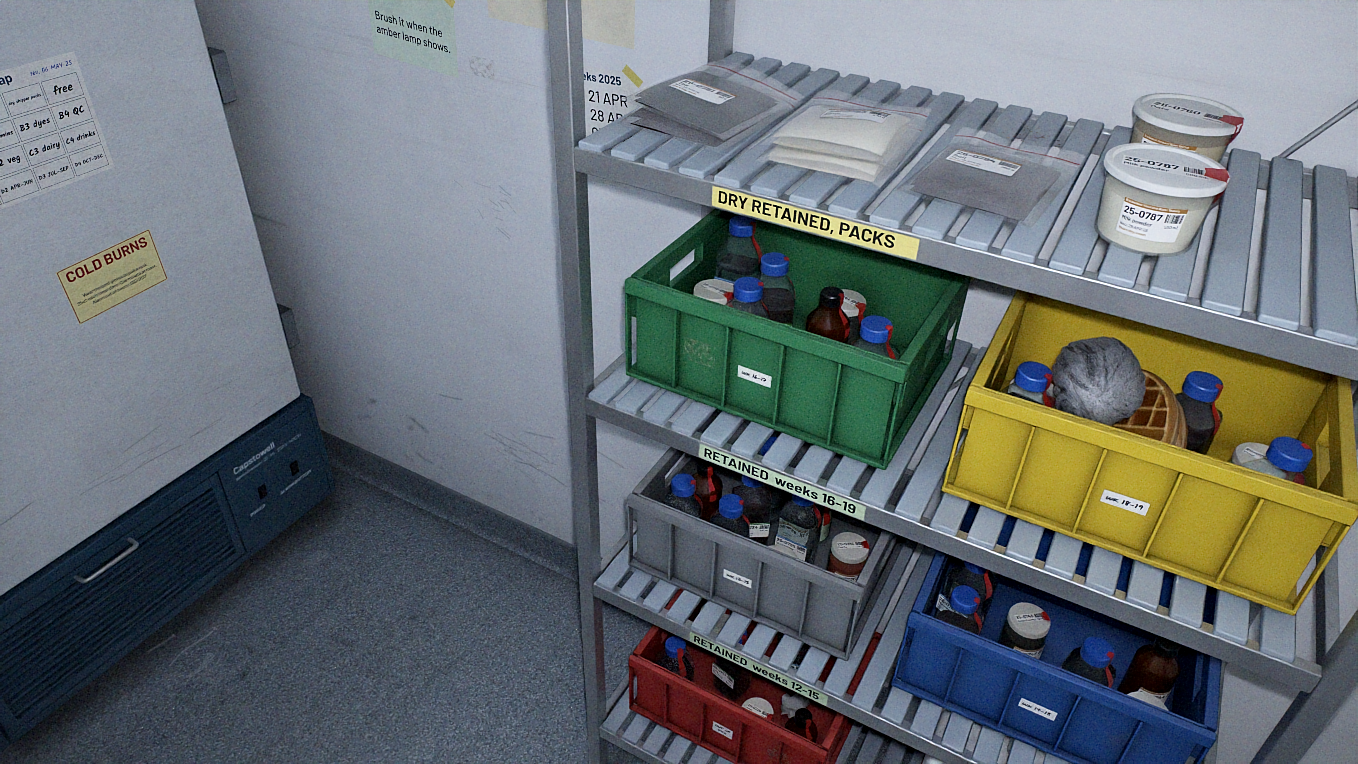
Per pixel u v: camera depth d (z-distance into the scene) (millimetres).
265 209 2244
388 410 2428
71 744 1965
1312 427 1143
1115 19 1148
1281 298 846
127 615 2021
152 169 1755
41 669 1881
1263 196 1166
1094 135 1163
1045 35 1197
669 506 1473
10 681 1823
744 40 1407
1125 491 1055
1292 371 1160
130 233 1755
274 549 2427
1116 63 1172
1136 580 1067
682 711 1762
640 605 1536
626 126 1147
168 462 1991
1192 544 1047
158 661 2139
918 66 1297
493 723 2032
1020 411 1054
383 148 1926
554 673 2141
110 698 2057
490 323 2042
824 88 1305
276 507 2317
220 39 2007
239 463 2167
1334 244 937
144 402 1895
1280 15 1063
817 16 1332
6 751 1948
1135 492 1049
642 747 1779
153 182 1764
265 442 2218
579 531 1511
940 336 1280
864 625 1486
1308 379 1156
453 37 1682
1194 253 913
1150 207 876
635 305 1294
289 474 2321
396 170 1941
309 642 2193
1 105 1494
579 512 1484
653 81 1522
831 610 1408
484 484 2381
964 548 1128
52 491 1777
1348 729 1494
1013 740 1344
